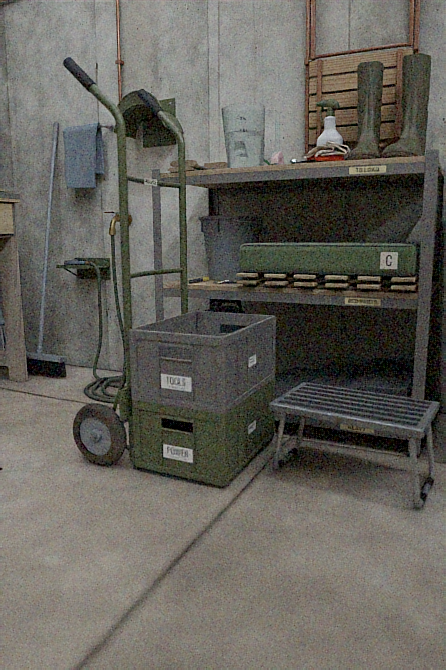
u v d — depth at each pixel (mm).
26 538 1172
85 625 902
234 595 982
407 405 1400
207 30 2154
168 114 2232
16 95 2669
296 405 1411
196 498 1359
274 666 811
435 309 1942
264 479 1464
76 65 1385
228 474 1406
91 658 828
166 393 1426
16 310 2402
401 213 1944
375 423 1280
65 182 2620
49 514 1278
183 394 1402
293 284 1704
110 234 2385
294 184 2081
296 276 1633
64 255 2703
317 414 1361
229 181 1715
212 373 1352
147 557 1104
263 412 1639
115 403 1544
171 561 1090
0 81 2702
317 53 1976
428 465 1537
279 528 1213
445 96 1809
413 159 1457
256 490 1400
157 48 2269
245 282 1719
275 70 2058
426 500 1331
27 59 2598
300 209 2112
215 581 1024
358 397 1472
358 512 1279
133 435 1498
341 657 827
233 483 1441
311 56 1949
